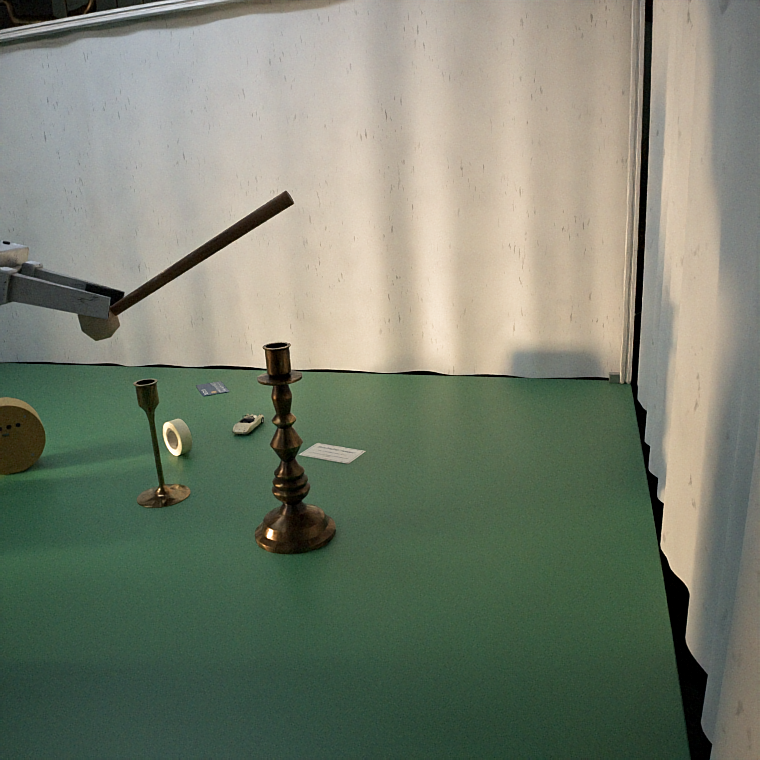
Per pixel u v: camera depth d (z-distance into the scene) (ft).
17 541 2.768
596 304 4.307
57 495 3.172
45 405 4.509
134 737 1.743
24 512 3.018
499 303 4.469
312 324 4.884
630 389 4.169
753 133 1.450
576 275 4.271
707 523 1.794
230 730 1.756
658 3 3.271
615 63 3.872
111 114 4.822
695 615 1.892
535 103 4.026
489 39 4.024
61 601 2.348
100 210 5.046
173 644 2.103
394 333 4.708
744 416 1.417
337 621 2.176
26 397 4.708
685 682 5.611
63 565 2.575
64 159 5.049
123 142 4.873
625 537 2.554
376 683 1.898
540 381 4.418
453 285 4.487
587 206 4.146
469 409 3.992
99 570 2.531
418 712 1.785
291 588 2.365
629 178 3.926
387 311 4.664
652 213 3.549
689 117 2.344
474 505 2.870
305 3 4.251
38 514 2.993
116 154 4.902
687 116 2.354
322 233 4.670
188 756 1.678
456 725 1.734
